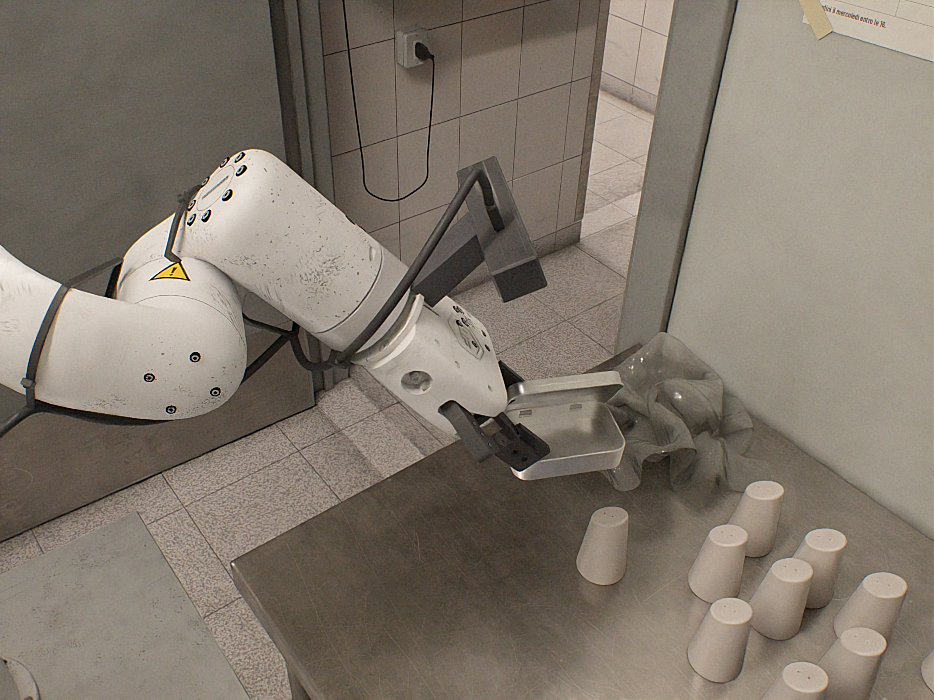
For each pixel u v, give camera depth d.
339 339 0.570
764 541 0.887
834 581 0.840
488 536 0.912
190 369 0.489
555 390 0.683
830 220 0.881
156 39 1.576
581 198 2.861
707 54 0.905
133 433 2.015
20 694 0.853
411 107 2.237
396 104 2.204
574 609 0.847
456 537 0.910
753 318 1.010
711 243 1.019
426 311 0.601
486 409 0.612
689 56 0.924
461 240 0.569
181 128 1.693
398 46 2.104
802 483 0.979
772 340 0.999
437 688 0.781
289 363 2.185
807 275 0.928
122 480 2.070
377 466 2.170
